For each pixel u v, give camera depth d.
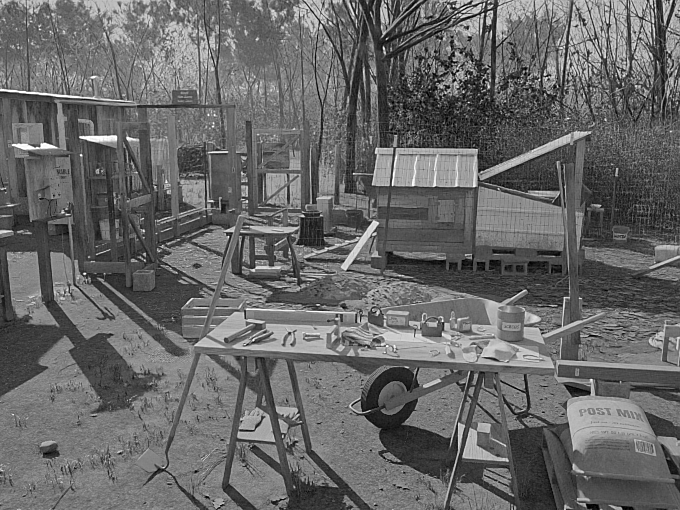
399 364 2.880
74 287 7.281
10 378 4.631
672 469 3.402
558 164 7.507
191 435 3.783
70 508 3.050
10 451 3.588
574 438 3.035
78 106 13.528
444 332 3.243
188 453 3.571
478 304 4.436
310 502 3.106
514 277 7.720
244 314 3.466
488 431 3.110
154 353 5.153
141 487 3.231
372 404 3.747
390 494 3.175
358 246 8.206
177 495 3.163
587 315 6.186
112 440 3.721
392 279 7.653
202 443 3.687
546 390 4.436
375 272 8.047
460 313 4.395
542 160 12.905
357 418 4.008
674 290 7.142
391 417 3.843
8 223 11.222
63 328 5.789
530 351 2.964
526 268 7.858
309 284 7.076
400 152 8.394
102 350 5.219
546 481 3.292
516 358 2.874
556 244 7.926
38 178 6.403
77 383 4.545
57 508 3.049
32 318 6.072
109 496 3.152
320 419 3.995
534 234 7.950
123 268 7.945
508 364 2.807
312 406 4.182
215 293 3.141
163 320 6.023
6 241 5.872
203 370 4.796
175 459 3.505
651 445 2.901
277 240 10.282
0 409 4.119
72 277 7.765
